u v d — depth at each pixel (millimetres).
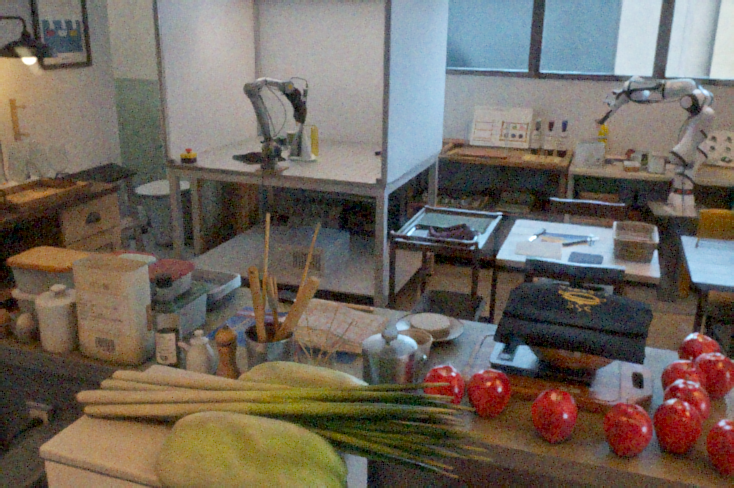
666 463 1166
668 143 4963
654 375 1457
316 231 1390
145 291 1446
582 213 3715
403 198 5063
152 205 5259
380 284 3823
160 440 1109
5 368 1585
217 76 4474
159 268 1586
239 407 1078
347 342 1549
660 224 4571
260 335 1318
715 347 1419
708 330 3242
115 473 1046
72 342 1515
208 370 1414
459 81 5314
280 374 1166
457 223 3560
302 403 1059
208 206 5007
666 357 1536
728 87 4742
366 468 1239
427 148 4314
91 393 1159
